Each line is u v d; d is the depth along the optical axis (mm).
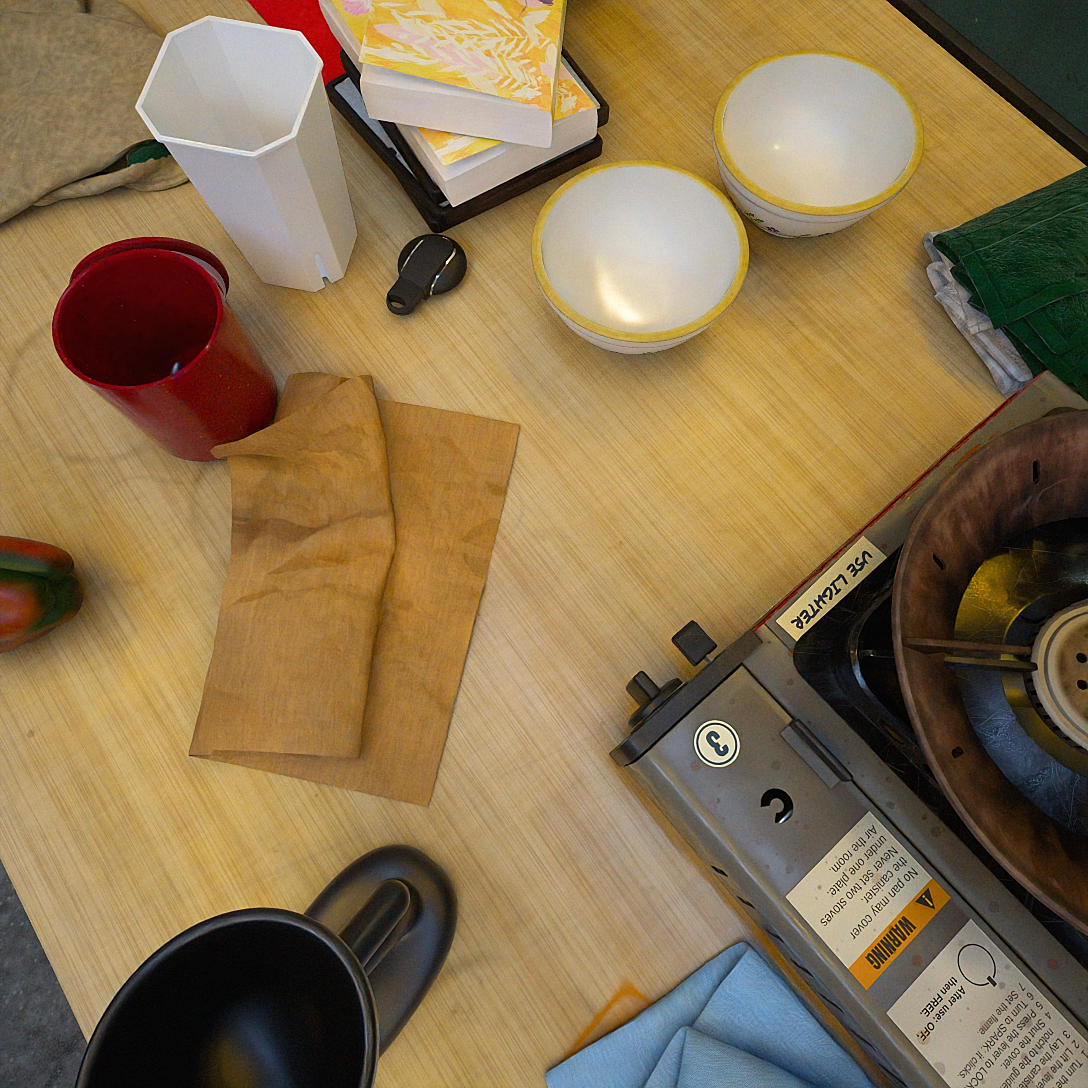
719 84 663
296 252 549
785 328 588
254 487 474
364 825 476
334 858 470
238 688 479
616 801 480
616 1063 433
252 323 589
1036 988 368
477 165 554
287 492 485
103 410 566
